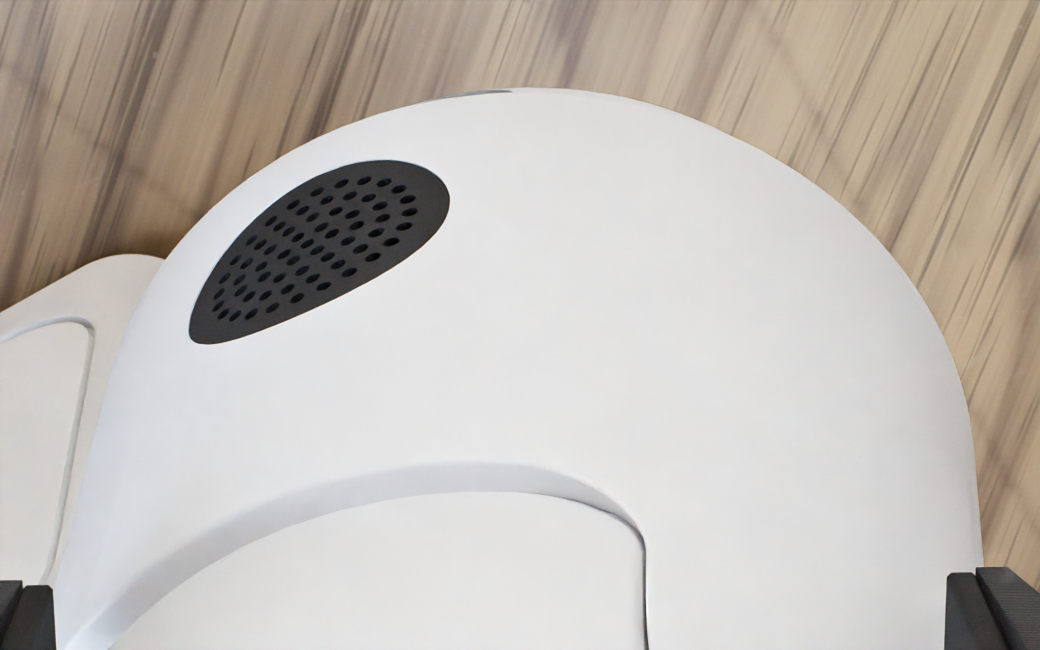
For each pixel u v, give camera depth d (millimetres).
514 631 193
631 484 208
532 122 249
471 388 216
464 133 248
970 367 585
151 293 259
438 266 230
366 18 544
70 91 544
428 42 547
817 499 218
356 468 209
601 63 552
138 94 546
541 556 199
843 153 564
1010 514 600
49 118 546
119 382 252
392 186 243
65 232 555
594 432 212
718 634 198
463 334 222
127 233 556
